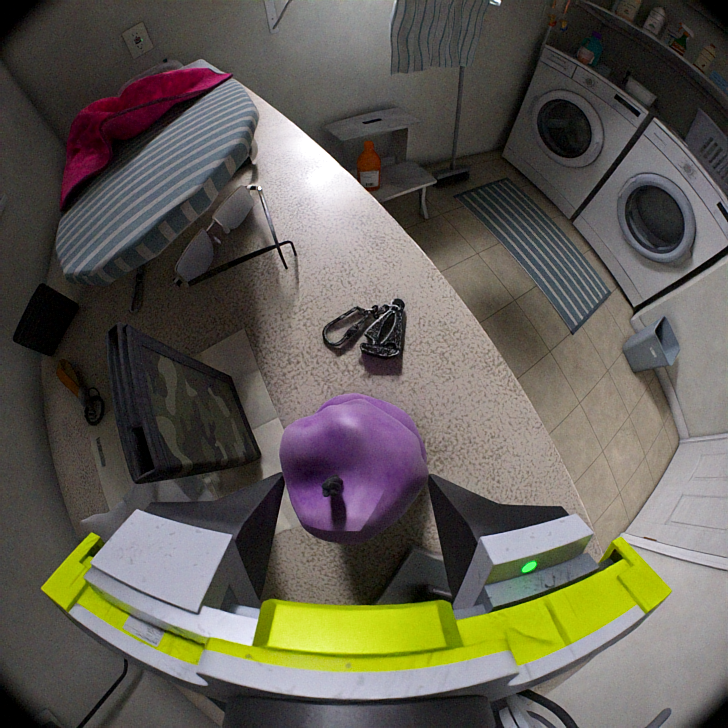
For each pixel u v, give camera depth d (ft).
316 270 0.846
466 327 0.800
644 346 3.296
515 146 4.480
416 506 0.677
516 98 3.601
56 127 0.776
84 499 0.630
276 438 0.720
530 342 3.902
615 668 0.906
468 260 4.245
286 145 1.034
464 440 0.720
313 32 1.581
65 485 0.634
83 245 0.482
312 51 1.843
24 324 0.556
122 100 0.518
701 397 2.711
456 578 0.247
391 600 0.572
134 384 0.324
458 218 4.478
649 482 3.235
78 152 0.512
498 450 0.711
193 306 0.820
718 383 2.251
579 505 0.657
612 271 4.193
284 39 1.545
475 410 0.740
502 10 1.482
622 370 3.791
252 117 0.608
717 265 1.758
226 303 0.820
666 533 2.125
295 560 0.634
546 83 2.674
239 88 0.678
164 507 0.226
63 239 0.503
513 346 3.884
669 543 1.918
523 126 3.908
